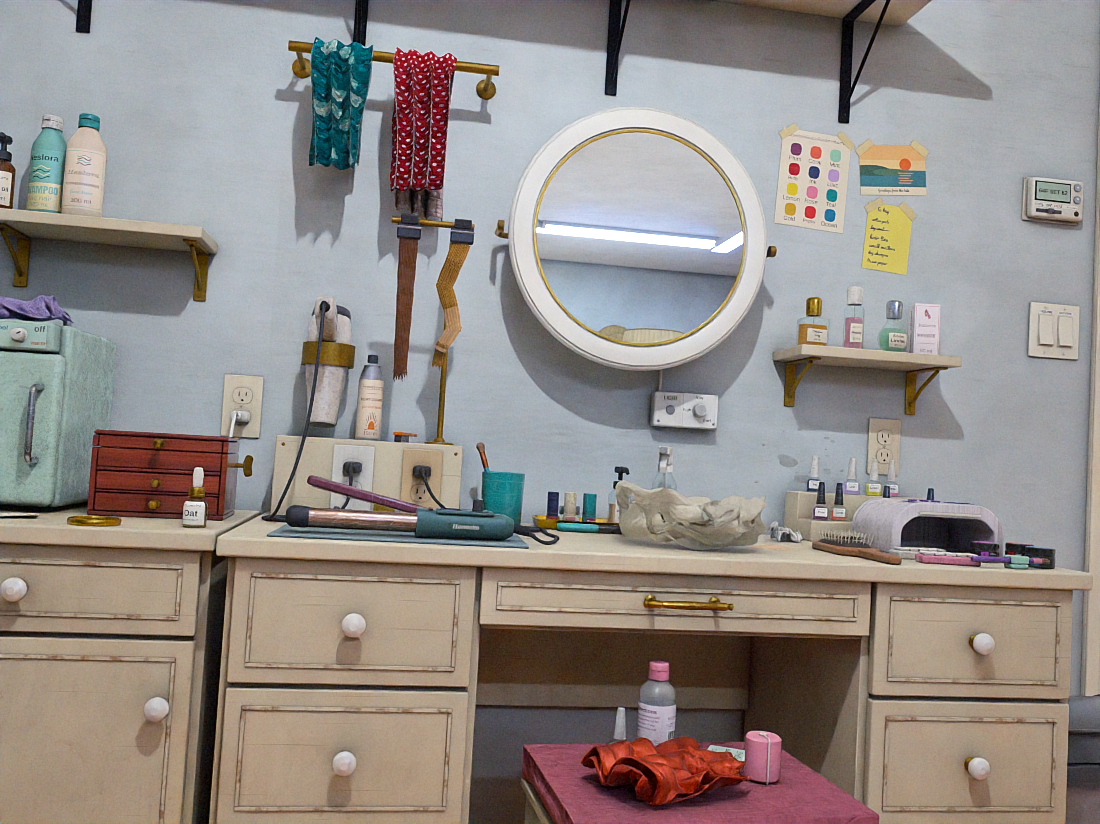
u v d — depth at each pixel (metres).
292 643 1.304
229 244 1.801
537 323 1.888
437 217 1.864
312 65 1.697
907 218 2.020
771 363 1.961
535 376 1.883
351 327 1.763
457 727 1.335
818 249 1.987
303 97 1.832
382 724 1.319
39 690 1.298
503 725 1.847
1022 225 2.063
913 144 2.028
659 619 1.386
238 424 1.786
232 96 1.812
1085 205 2.089
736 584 1.406
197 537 1.324
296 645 1.305
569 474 1.886
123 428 1.758
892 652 1.441
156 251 1.779
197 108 1.801
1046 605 1.482
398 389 1.840
